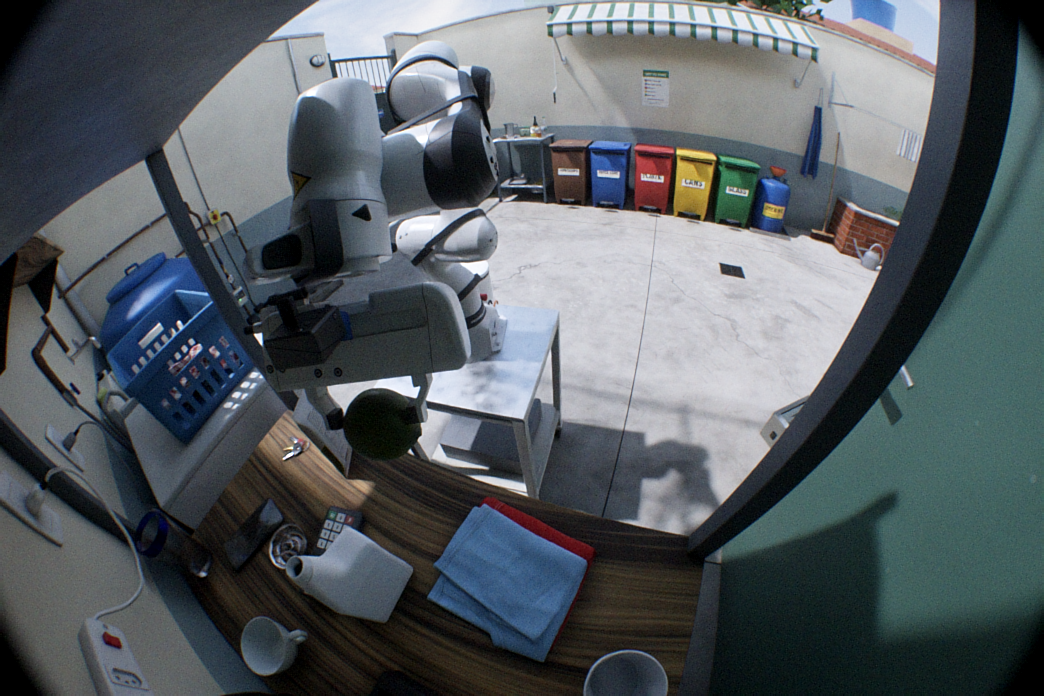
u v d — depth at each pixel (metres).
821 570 0.441
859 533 0.372
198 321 0.544
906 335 0.111
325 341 0.188
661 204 3.306
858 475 0.426
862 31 2.766
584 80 3.052
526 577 0.387
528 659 0.320
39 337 0.328
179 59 0.095
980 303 0.180
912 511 0.262
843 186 2.535
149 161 0.263
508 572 0.394
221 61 0.140
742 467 1.248
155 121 0.165
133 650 0.108
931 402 0.273
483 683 0.297
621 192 3.372
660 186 3.172
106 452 0.437
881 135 1.912
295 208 0.213
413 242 0.706
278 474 0.544
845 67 1.694
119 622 0.121
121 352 0.551
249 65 1.572
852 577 0.344
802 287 2.215
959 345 0.223
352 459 0.571
